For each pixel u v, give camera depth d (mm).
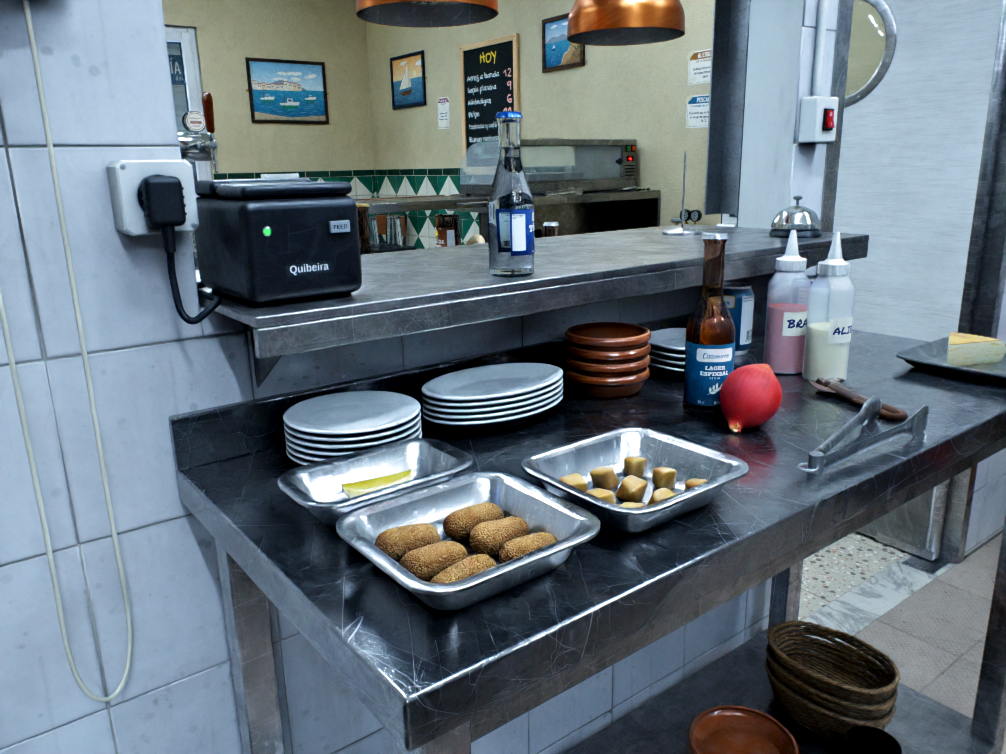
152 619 876
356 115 6119
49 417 772
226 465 854
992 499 2425
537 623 547
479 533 622
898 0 2147
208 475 827
